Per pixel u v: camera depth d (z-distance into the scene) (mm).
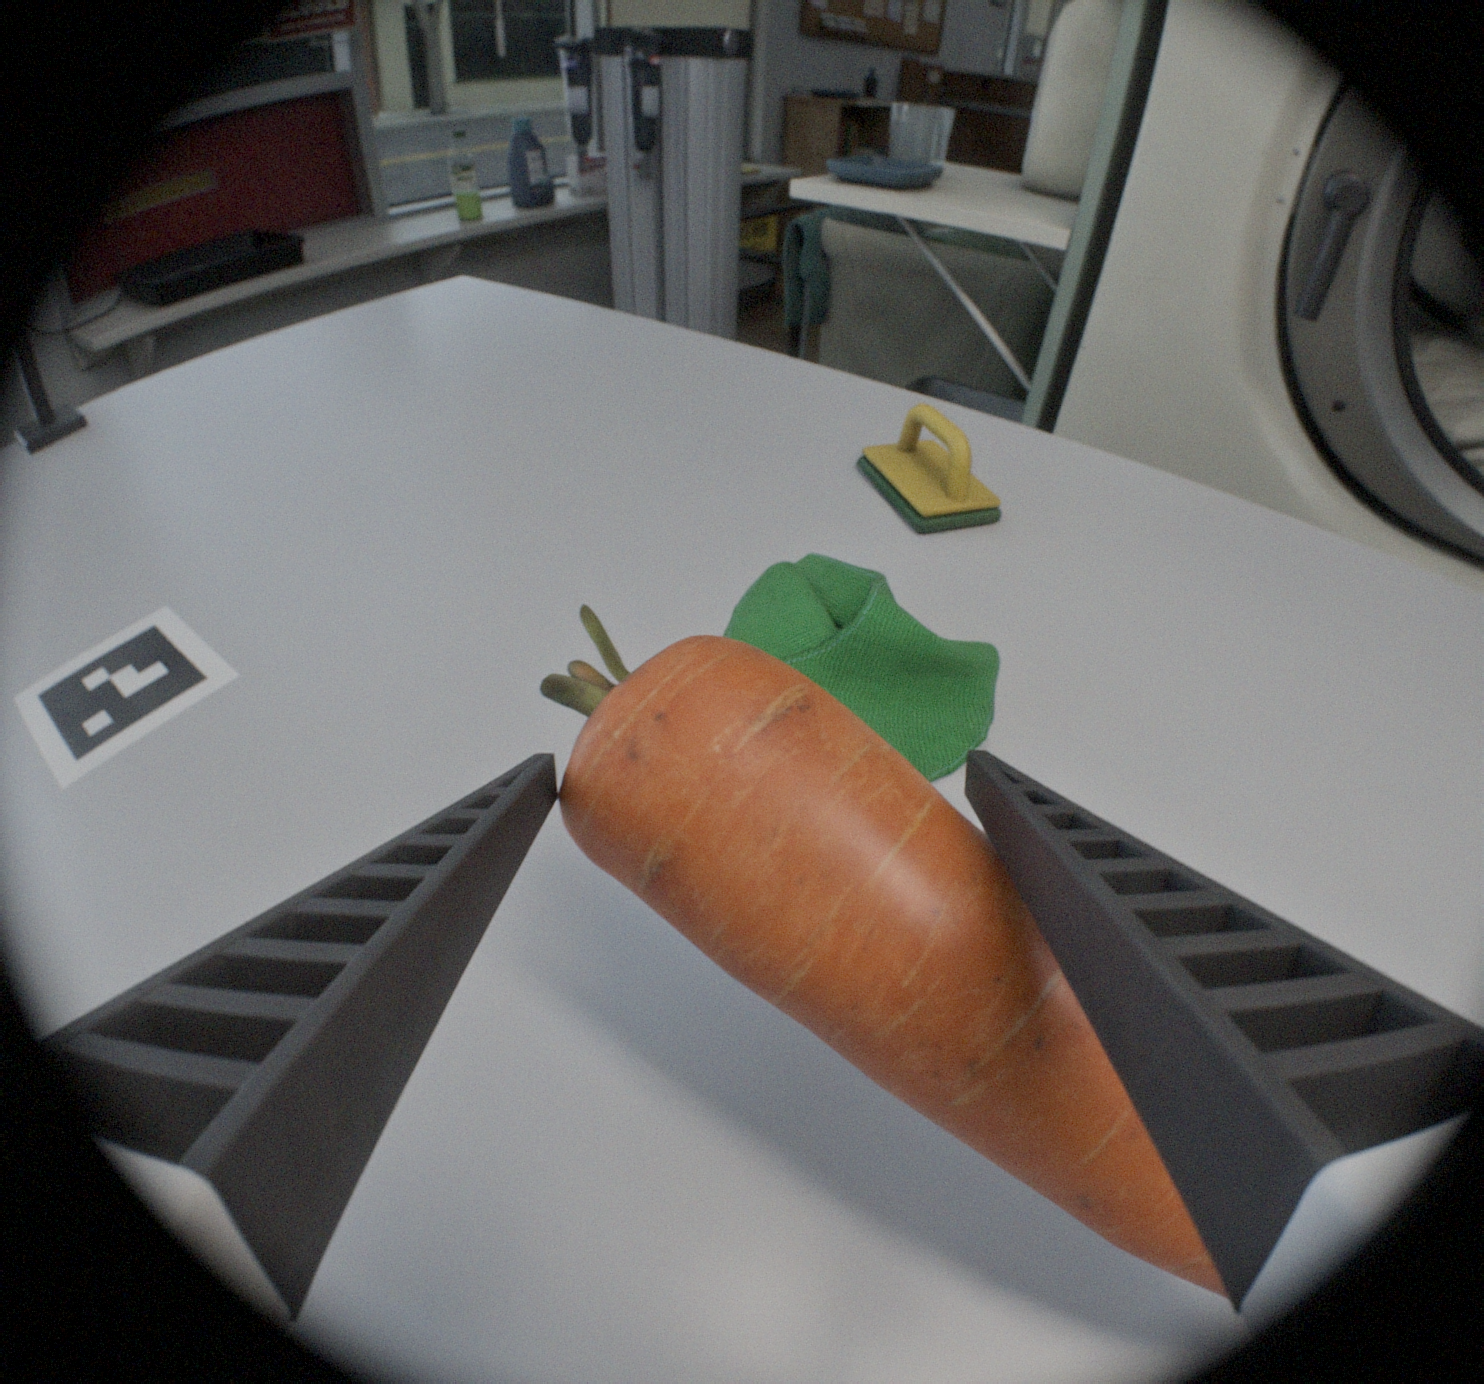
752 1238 188
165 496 458
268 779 293
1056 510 502
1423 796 322
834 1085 221
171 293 1263
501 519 451
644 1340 167
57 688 320
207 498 458
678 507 474
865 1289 180
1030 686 365
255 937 80
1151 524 498
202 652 347
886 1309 176
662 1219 190
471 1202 189
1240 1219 55
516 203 1955
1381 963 256
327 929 85
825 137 2897
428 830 110
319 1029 64
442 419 557
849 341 1441
